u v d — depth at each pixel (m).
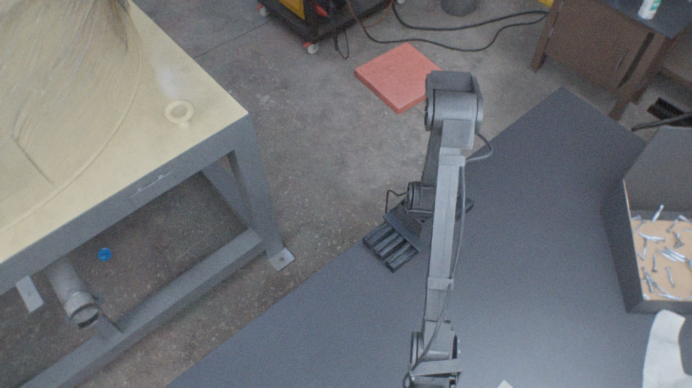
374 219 2.418
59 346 2.088
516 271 1.265
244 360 1.149
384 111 2.811
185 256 2.320
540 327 1.183
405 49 3.025
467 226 1.340
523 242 1.311
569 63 2.777
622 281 1.227
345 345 1.166
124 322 1.947
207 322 2.142
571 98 1.599
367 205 2.464
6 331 2.126
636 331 1.173
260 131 2.741
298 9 3.034
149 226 2.413
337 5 3.094
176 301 1.994
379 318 1.201
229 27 3.246
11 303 2.198
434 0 3.377
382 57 2.988
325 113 2.809
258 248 2.163
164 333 2.116
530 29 3.197
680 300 1.125
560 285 1.242
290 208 2.460
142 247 2.349
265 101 2.867
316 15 2.841
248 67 3.029
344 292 1.240
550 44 2.793
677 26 2.273
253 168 1.780
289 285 2.233
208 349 2.077
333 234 2.375
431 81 0.824
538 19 3.204
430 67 2.934
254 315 2.157
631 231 1.192
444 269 0.815
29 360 2.056
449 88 0.835
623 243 1.228
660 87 2.895
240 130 1.606
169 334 2.114
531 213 1.360
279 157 2.638
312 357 1.151
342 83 2.940
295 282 2.241
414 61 2.965
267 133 2.732
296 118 2.791
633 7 2.353
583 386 1.106
